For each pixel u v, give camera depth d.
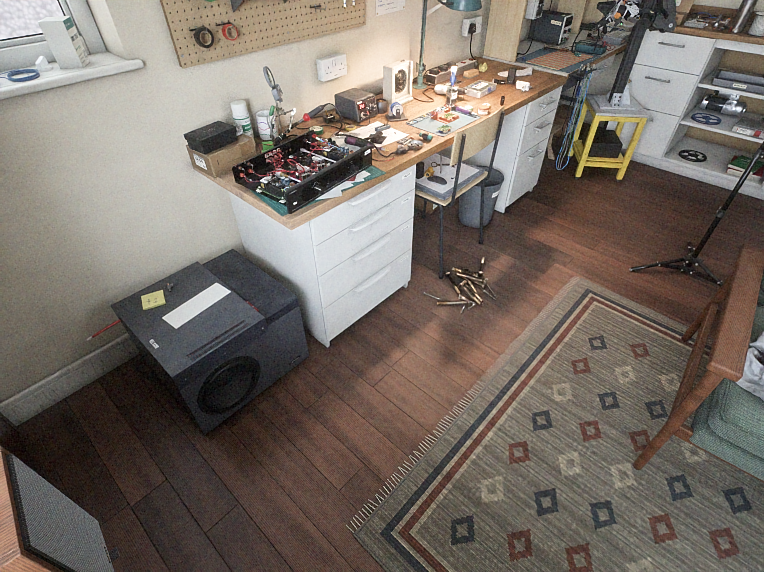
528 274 2.302
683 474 1.502
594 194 2.913
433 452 1.564
